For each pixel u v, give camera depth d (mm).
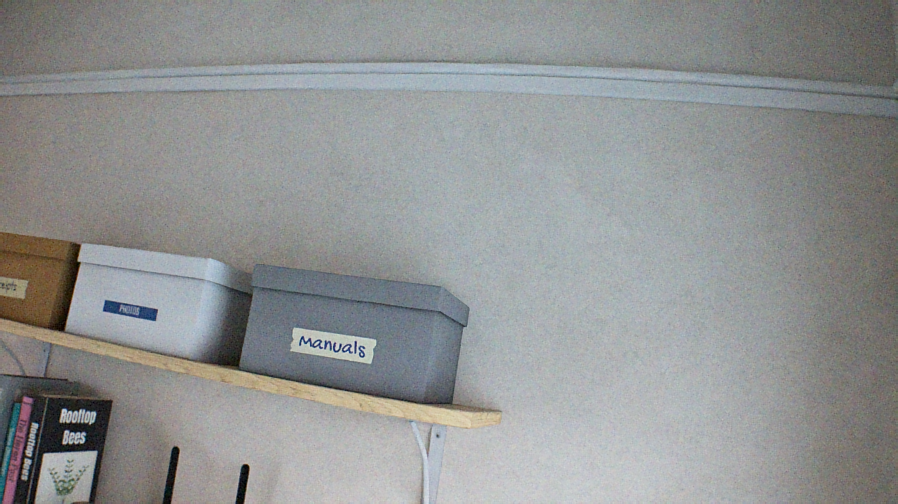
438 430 917
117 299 893
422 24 1107
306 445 962
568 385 897
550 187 978
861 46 917
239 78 1159
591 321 913
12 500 870
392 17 1126
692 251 904
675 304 891
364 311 799
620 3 1030
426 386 765
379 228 1026
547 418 892
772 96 920
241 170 1118
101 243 1157
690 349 871
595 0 1042
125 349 851
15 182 1261
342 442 951
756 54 954
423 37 1100
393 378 770
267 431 983
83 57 1304
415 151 1046
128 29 1290
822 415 805
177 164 1158
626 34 1013
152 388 1051
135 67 1253
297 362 799
